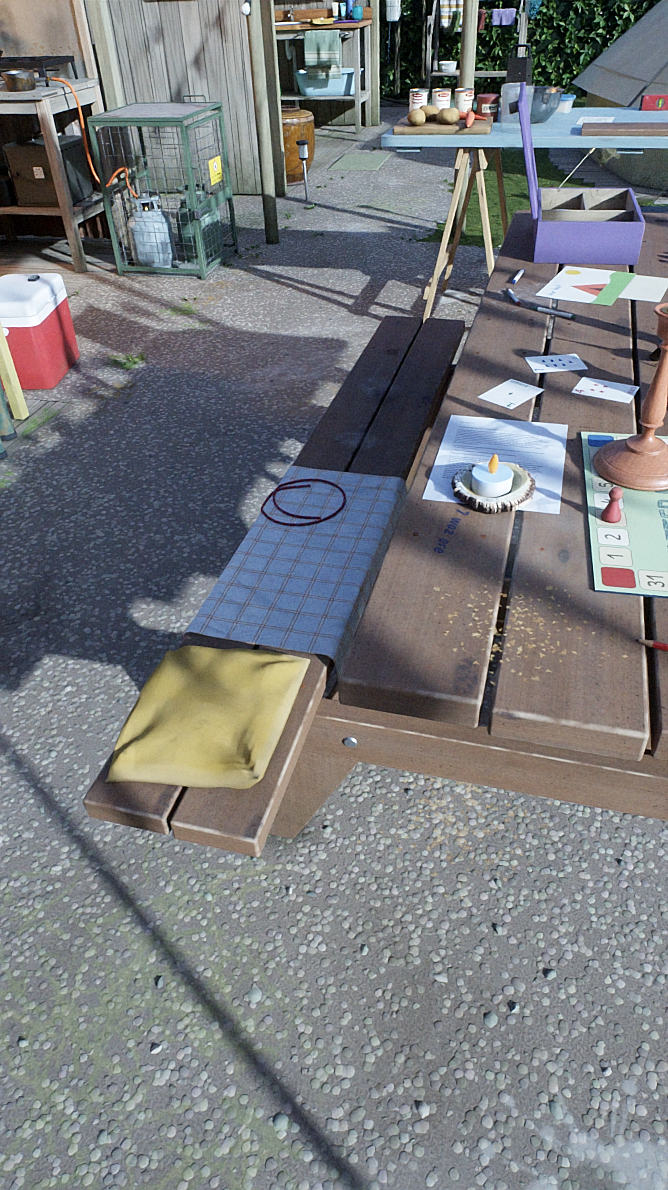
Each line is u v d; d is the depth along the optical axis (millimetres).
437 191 5459
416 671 751
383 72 9112
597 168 5820
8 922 1355
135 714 1057
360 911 1346
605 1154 1061
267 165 4325
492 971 1258
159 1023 1215
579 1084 1128
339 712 1166
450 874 1394
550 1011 1207
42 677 1825
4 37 4165
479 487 964
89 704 1752
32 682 1813
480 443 1095
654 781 1060
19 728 1704
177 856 1443
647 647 808
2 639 1935
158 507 2384
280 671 1128
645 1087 1122
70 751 1648
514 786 1143
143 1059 1176
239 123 5304
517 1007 1211
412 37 8765
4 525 2338
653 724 716
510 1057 1159
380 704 754
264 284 4012
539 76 8750
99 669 1839
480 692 728
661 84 4948
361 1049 1175
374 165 6205
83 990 1259
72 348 3268
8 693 1789
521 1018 1201
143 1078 1156
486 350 1354
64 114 4356
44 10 4035
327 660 1201
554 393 1212
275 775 1033
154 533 2275
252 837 961
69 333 3233
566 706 709
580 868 1393
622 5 8094
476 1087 1130
